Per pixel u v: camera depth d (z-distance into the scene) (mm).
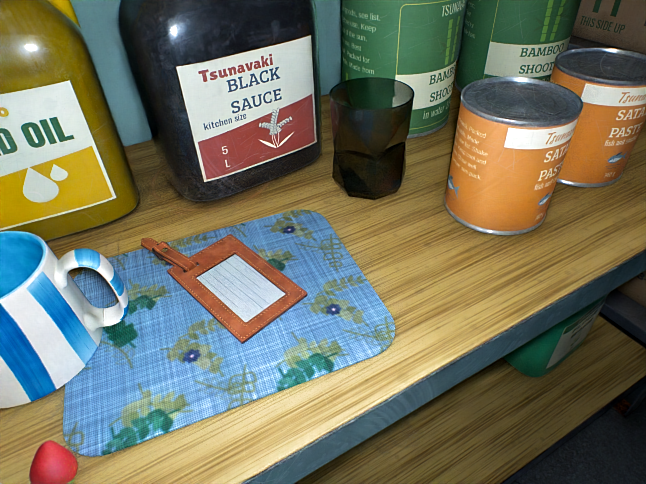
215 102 433
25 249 336
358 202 489
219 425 298
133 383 323
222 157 469
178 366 332
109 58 554
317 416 301
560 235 435
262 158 498
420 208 477
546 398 780
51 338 306
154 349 345
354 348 339
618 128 451
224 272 399
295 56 458
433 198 490
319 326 357
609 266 400
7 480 276
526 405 772
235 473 274
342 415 301
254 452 284
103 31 536
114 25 538
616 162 479
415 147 579
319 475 695
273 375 324
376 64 546
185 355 340
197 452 285
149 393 316
